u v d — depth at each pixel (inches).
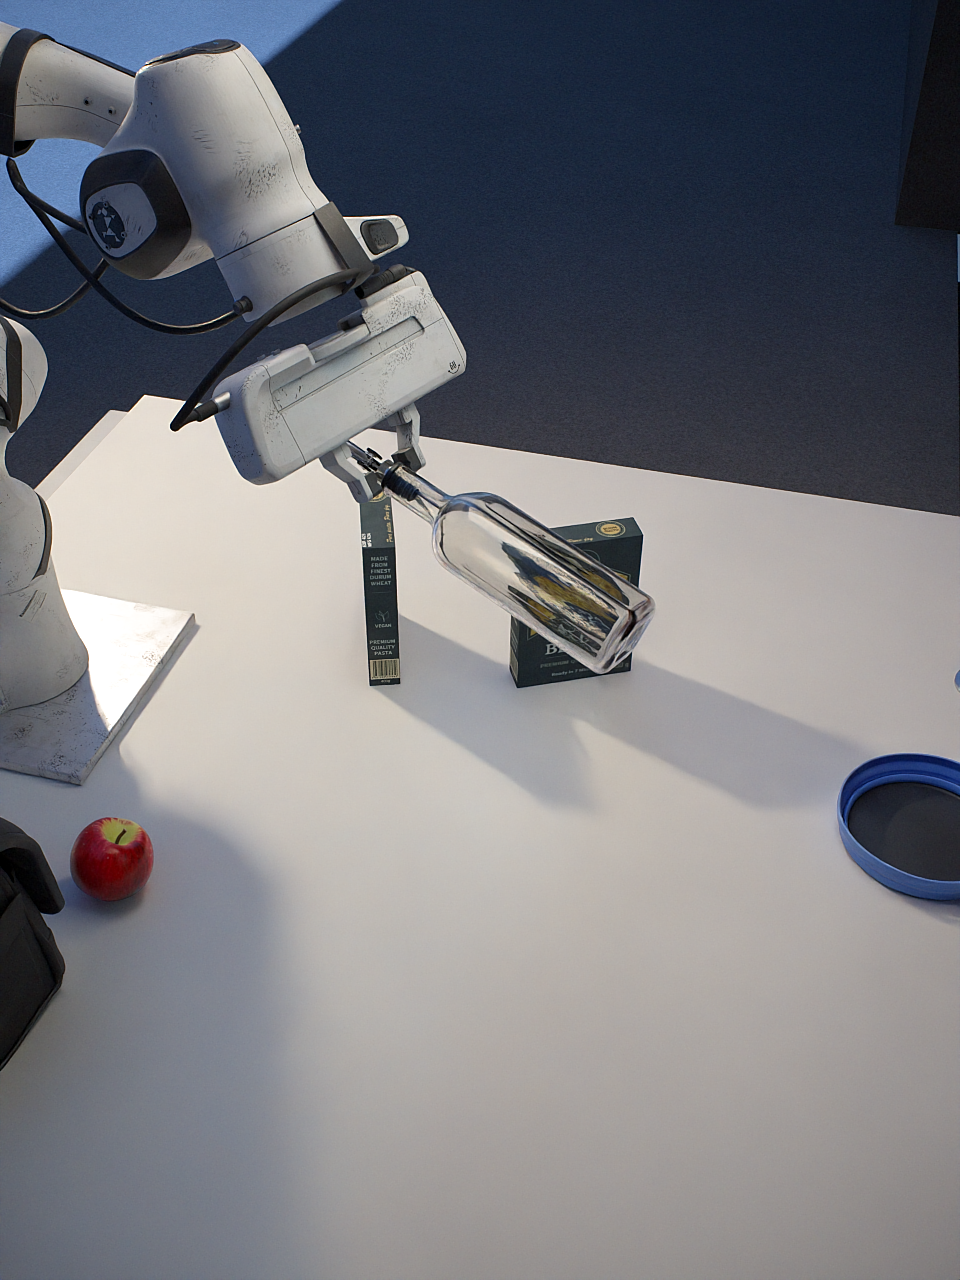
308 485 76.66
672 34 235.22
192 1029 49.64
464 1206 44.61
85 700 62.16
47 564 59.95
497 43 230.76
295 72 218.68
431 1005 50.49
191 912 53.70
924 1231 44.07
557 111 205.86
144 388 142.08
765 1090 47.91
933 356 148.49
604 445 134.25
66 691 62.62
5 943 45.92
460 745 60.92
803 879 55.19
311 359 38.78
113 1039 49.30
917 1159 45.97
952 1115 47.22
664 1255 43.42
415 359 40.95
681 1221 44.27
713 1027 49.86
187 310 155.53
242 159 36.78
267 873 55.24
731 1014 50.29
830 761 60.32
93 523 73.72
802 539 73.04
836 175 187.43
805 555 71.95
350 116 203.63
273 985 51.12
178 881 54.89
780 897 54.48
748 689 63.89
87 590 69.26
